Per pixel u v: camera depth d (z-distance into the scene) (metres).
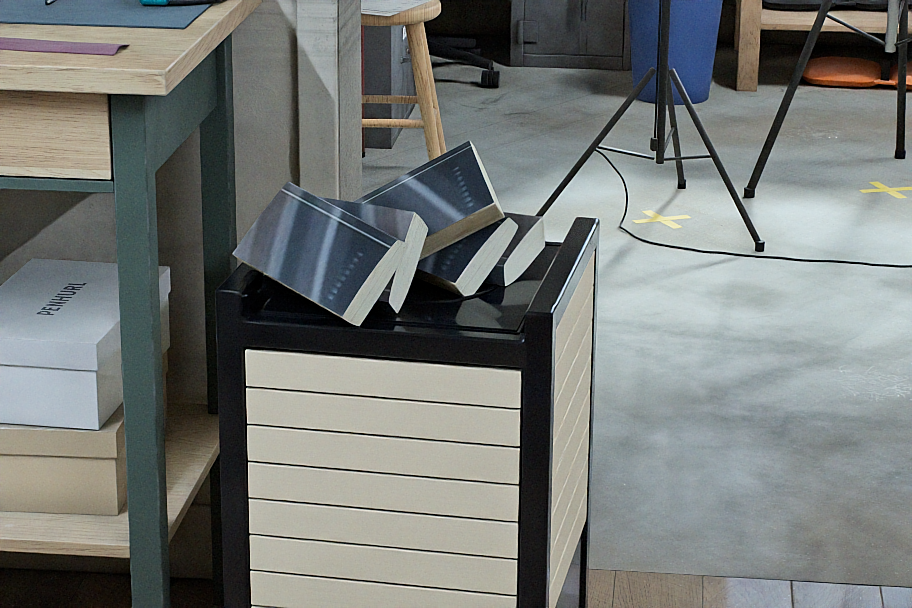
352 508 2.556
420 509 2.537
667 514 3.489
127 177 2.505
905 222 5.055
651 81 6.120
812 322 4.381
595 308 2.806
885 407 3.942
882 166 5.525
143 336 2.566
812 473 3.652
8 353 2.684
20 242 3.121
